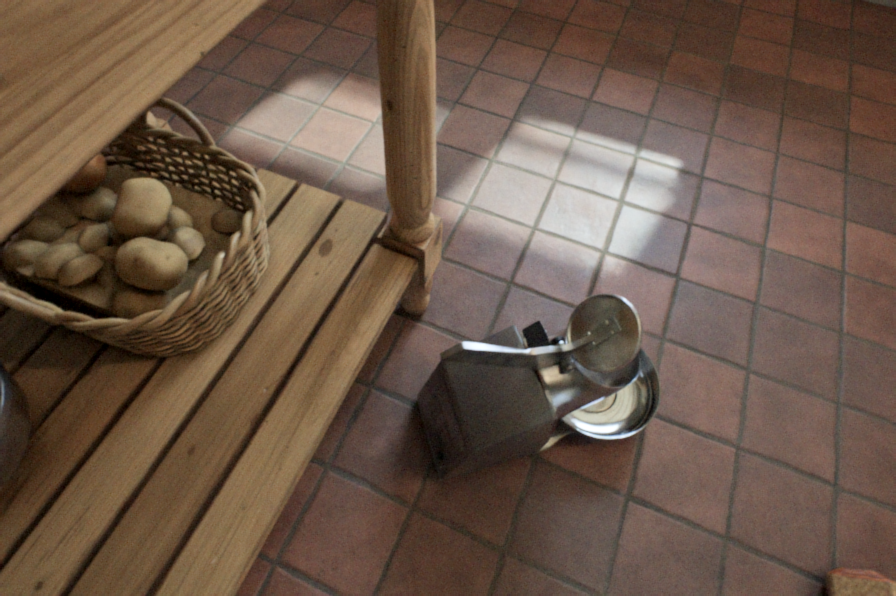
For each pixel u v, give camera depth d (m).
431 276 0.869
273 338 0.709
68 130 0.200
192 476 0.614
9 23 0.168
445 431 0.779
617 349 0.642
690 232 1.100
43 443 0.632
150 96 0.229
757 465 0.850
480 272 1.041
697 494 0.825
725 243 1.086
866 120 1.291
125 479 0.611
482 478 0.834
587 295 1.016
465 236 1.087
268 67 1.371
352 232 0.806
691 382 0.924
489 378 0.729
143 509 0.595
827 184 1.177
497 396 0.715
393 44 0.492
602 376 0.788
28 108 0.183
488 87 1.339
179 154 0.736
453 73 1.367
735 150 1.230
